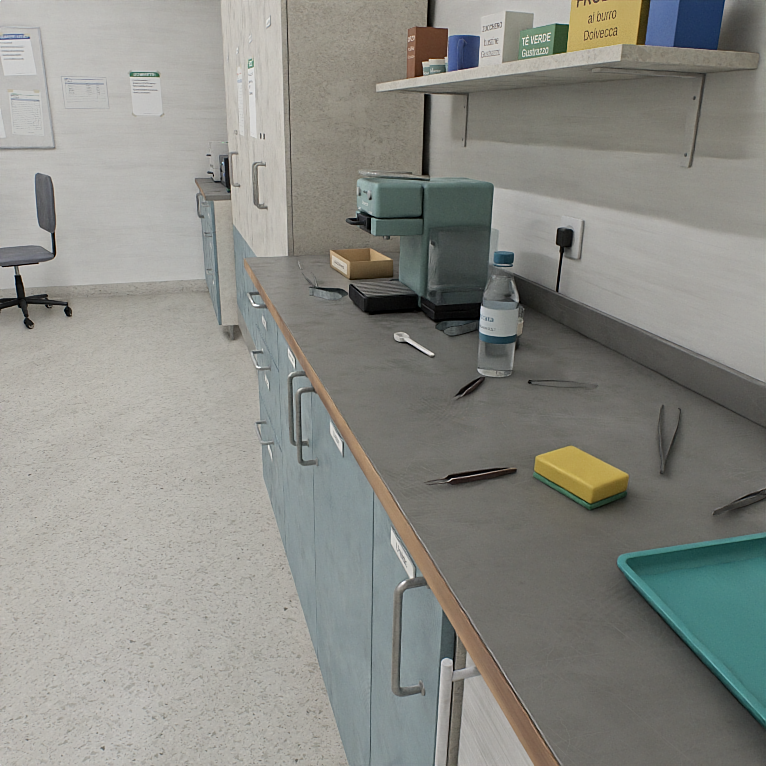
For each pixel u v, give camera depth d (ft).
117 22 15.772
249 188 10.290
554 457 2.750
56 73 15.770
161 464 9.138
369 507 3.341
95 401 11.143
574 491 2.607
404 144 7.379
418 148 7.437
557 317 5.018
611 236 4.558
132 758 4.894
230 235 13.628
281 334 5.673
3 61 15.346
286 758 4.924
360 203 5.194
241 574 6.943
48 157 16.317
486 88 5.626
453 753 2.727
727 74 3.494
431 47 6.378
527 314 5.217
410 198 4.874
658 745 1.581
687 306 3.934
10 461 9.138
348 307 5.328
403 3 6.884
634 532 2.425
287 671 5.719
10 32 15.199
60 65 15.739
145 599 6.549
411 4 6.909
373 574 3.383
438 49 6.405
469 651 1.986
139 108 16.521
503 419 3.345
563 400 3.589
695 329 3.889
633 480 2.784
